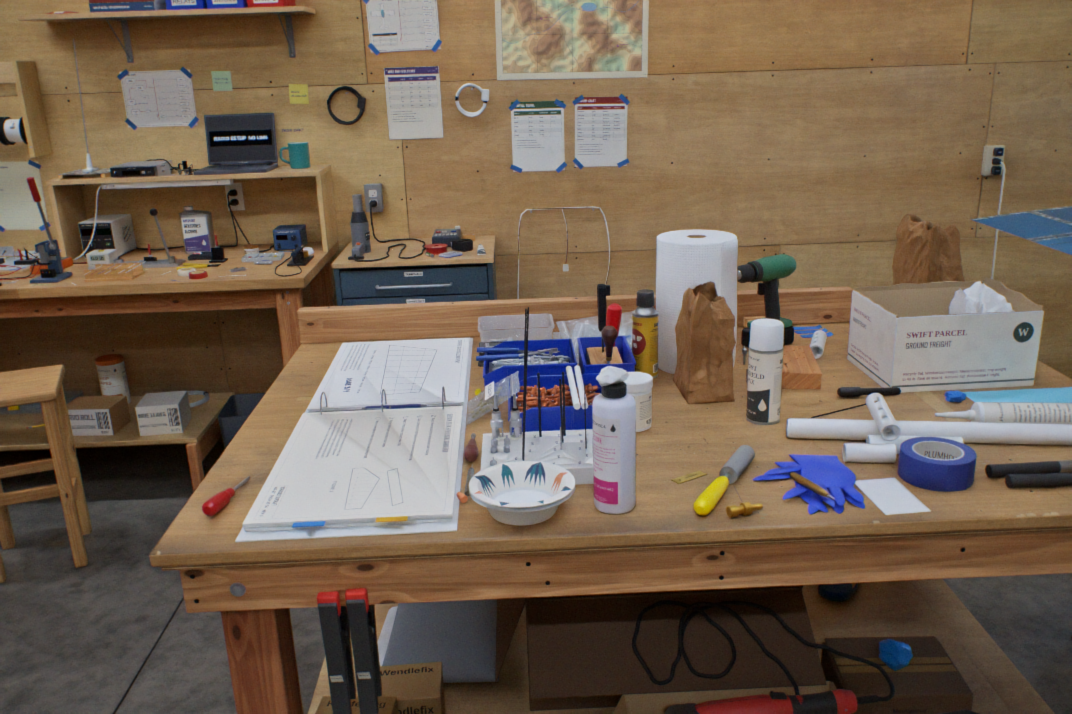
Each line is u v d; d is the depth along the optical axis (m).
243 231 3.920
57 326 4.022
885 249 4.036
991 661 2.203
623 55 3.748
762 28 3.738
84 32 3.656
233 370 4.111
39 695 2.540
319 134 3.807
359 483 1.591
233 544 1.440
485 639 2.243
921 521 1.448
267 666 1.570
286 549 1.427
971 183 3.959
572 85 3.780
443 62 3.739
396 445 1.744
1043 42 3.787
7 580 3.124
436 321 2.458
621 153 3.869
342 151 3.831
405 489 1.563
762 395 1.812
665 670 1.883
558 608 1.982
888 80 3.815
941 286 2.159
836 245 4.023
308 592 1.485
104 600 2.987
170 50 3.688
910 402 1.922
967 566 1.509
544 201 3.923
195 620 2.862
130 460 4.053
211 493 1.615
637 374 1.831
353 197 3.611
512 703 2.113
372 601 1.494
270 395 2.086
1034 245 4.052
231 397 3.796
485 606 2.378
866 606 2.435
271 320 4.045
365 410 1.925
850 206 3.972
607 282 4.041
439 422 1.848
